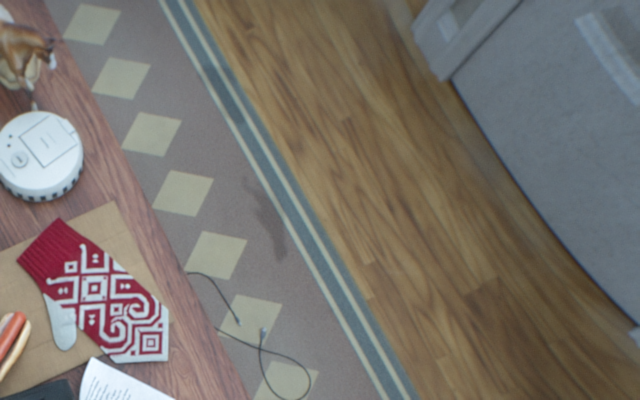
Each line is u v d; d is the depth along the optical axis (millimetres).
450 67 1677
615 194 1486
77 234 836
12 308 830
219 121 1729
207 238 1672
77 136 842
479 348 1589
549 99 1519
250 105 1732
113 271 820
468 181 1665
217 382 804
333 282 1634
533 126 1562
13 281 837
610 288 1574
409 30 1746
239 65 1758
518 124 1589
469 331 1597
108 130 872
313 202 1678
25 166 832
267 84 1744
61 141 835
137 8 1803
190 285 829
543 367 1573
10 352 800
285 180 1689
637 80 1411
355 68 1738
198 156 1714
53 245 828
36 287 834
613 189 1485
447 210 1655
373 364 1592
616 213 1498
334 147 1702
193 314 821
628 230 1496
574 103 1485
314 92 1733
